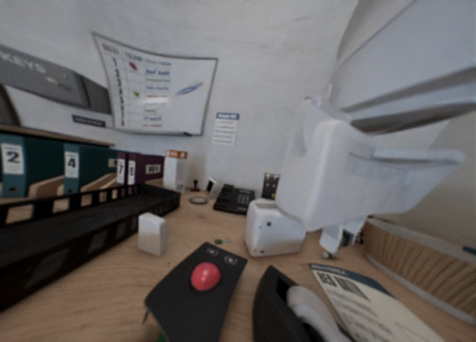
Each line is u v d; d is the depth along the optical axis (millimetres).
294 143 83
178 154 566
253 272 222
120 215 322
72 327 157
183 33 760
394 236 258
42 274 204
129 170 534
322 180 60
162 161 733
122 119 851
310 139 69
